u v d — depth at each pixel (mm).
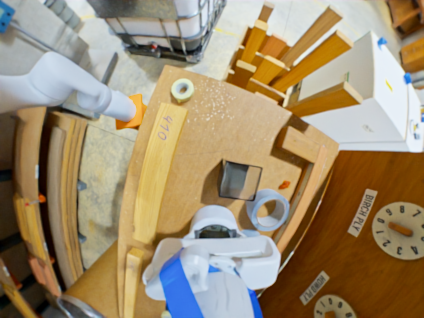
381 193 167
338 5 1013
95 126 1086
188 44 835
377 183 182
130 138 1132
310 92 867
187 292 67
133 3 425
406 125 395
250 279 121
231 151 300
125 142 1133
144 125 281
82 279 532
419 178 98
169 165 276
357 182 234
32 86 102
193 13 547
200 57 1009
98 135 1101
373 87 345
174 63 1072
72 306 352
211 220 249
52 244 862
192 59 1005
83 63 912
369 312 84
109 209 1198
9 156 524
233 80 324
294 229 300
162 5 456
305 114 336
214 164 301
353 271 157
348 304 122
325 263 229
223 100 286
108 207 1194
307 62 312
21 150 514
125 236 310
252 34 298
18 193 546
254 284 121
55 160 764
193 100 282
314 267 252
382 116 394
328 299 163
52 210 810
